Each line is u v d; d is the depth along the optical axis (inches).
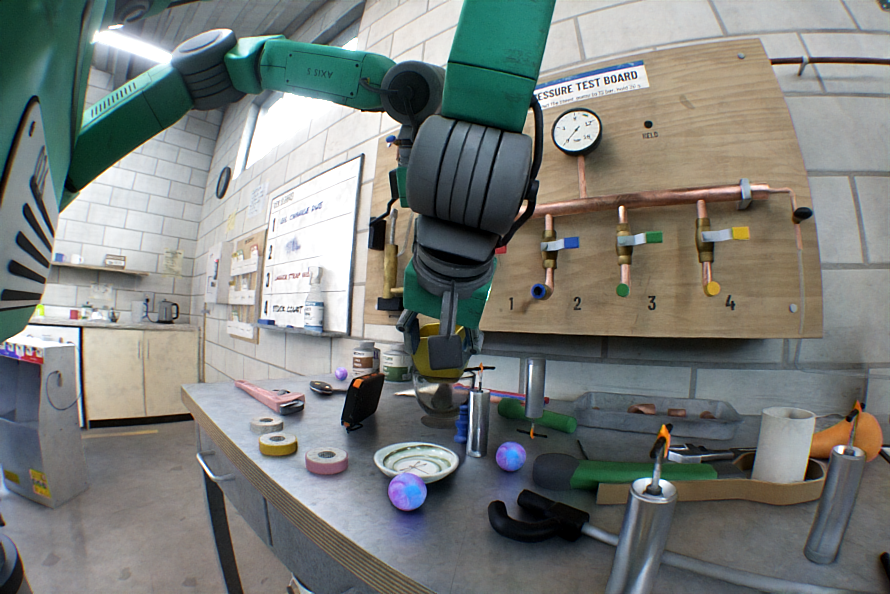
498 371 32.77
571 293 23.85
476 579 7.03
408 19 46.86
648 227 20.70
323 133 57.71
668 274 19.74
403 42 46.65
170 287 107.28
